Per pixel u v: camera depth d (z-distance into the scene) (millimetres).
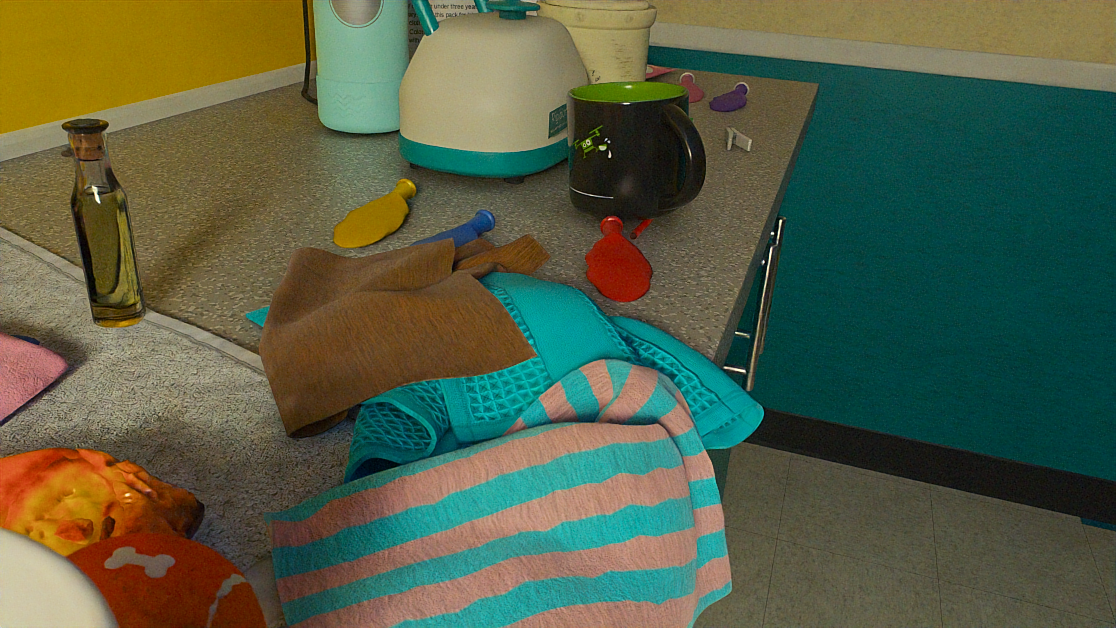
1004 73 1567
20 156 731
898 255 1762
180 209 632
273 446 360
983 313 1752
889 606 1573
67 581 133
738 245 626
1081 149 1580
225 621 207
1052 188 1621
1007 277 1710
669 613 308
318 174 729
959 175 1665
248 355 430
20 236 568
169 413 379
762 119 1027
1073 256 1655
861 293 1818
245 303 494
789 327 1900
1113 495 1807
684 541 322
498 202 687
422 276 484
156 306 484
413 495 306
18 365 380
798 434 1991
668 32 1732
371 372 386
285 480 340
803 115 1061
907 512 1829
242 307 489
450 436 373
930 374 1837
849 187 1741
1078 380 1743
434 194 697
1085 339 1707
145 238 576
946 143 1651
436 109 702
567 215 666
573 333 411
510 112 696
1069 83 1540
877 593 1602
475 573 289
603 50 923
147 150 768
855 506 1839
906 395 1873
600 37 916
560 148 756
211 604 206
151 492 291
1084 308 1685
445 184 723
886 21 1603
